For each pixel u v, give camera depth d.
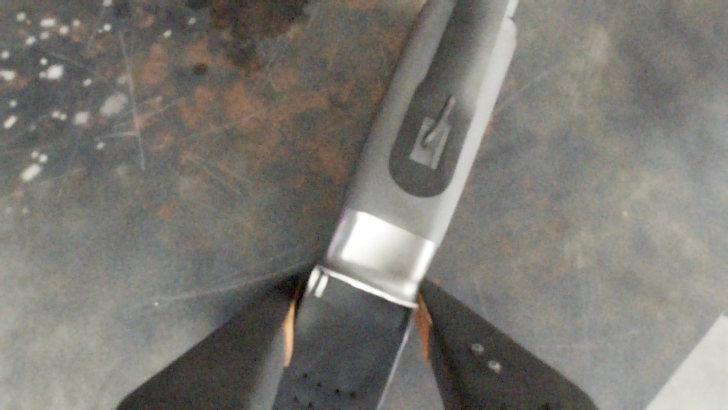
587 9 0.193
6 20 0.167
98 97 0.166
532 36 0.188
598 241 0.179
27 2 0.169
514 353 0.099
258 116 0.172
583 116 0.185
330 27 0.180
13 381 0.151
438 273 0.170
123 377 0.154
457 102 0.126
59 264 0.157
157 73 0.170
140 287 0.159
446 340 0.105
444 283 0.170
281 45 0.176
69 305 0.156
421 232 0.130
